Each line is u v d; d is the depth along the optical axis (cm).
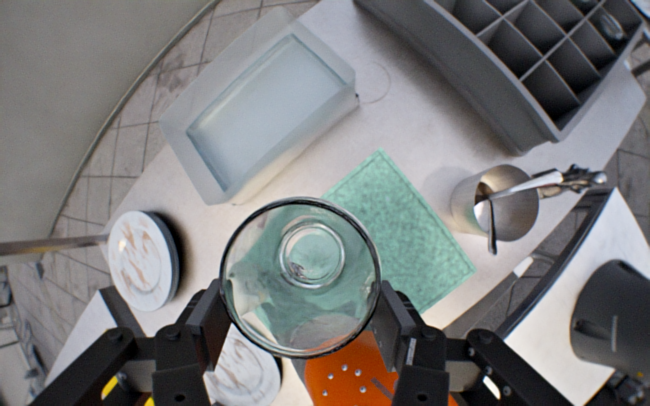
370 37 48.4
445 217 45.6
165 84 163.7
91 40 109.0
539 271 114.0
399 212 47.0
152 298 54.7
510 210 39.5
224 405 54.8
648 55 83.9
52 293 205.3
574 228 109.0
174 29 150.4
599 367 34.1
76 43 102.0
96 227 179.6
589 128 38.1
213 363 8.3
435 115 45.9
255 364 52.7
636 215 96.6
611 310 28.1
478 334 7.0
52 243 45.9
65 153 156.3
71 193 190.4
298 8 142.8
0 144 97.3
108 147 176.8
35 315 224.3
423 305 45.9
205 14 158.2
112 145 175.5
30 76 90.4
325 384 20.6
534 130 32.5
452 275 44.9
